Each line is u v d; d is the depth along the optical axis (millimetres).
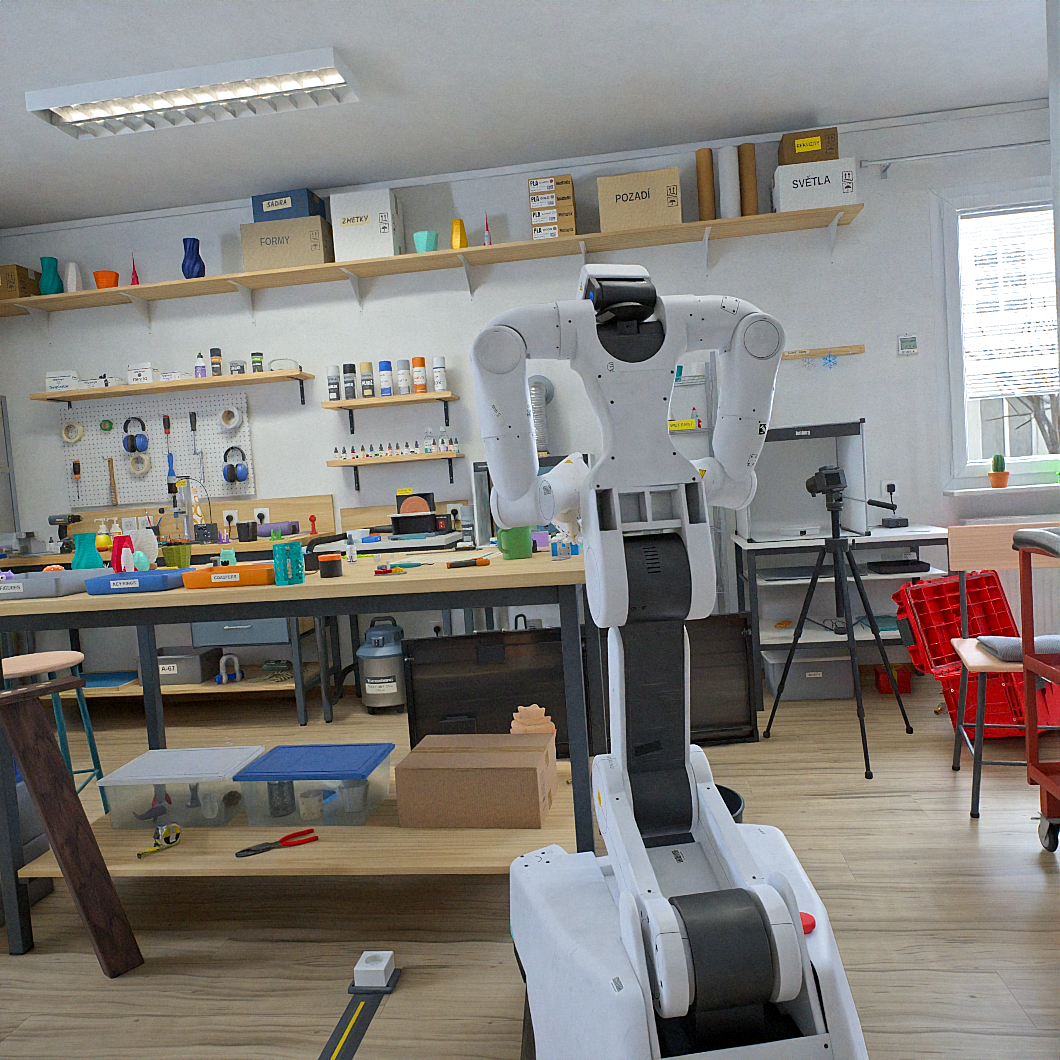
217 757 2427
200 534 4296
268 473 4571
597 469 1432
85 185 4134
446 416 4411
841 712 3637
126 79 3124
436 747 2333
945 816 2533
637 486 1433
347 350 4464
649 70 3370
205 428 4576
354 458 4321
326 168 4141
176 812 2424
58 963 2070
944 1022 1624
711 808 1450
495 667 3291
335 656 4515
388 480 4485
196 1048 1709
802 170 3841
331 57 3017
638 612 1414
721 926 1192
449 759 2225
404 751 3538
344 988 1879
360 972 1860
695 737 3342
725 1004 1181
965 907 2024
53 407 4712
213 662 4354
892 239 4066
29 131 3509
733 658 3331
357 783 2381
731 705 3341
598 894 1454
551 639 3294
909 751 3104
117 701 4775
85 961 2070
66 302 4488
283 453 4552
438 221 4352
